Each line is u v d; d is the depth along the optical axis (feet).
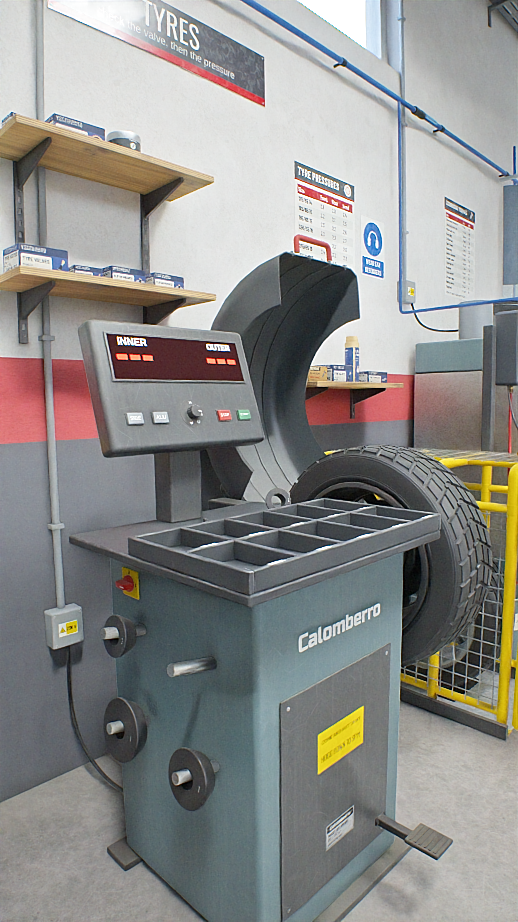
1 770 5.322
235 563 3.514
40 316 5.331
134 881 4.411
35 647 5.508
